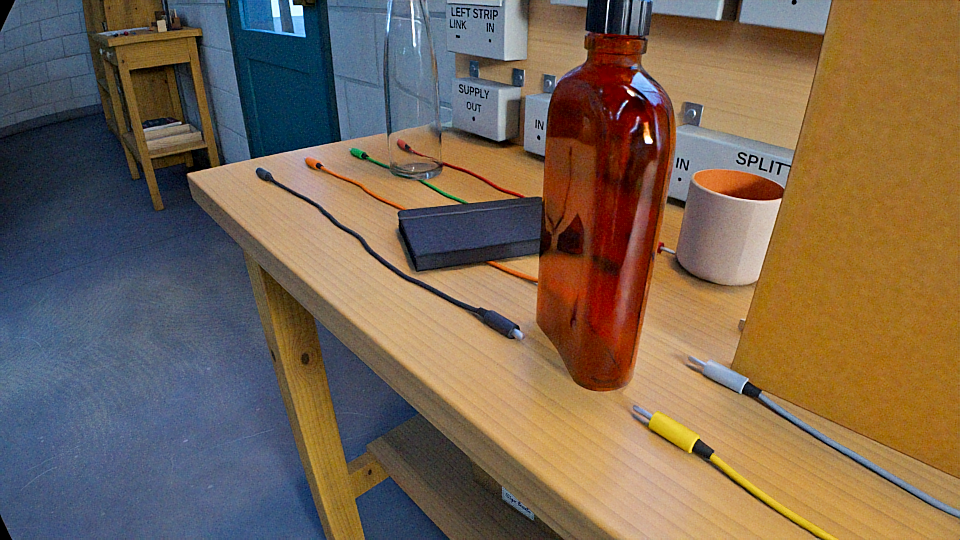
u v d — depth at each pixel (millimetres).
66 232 2288
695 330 367
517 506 847
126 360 1525
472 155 715
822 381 286
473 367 319
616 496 242
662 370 326
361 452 1298
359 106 1509
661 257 467
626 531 225
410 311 369
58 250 2125
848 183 241
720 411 296
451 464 939
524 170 669
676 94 573
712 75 536
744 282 418
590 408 293
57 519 1006
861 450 271
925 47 200
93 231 2311
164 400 1393
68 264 2021
